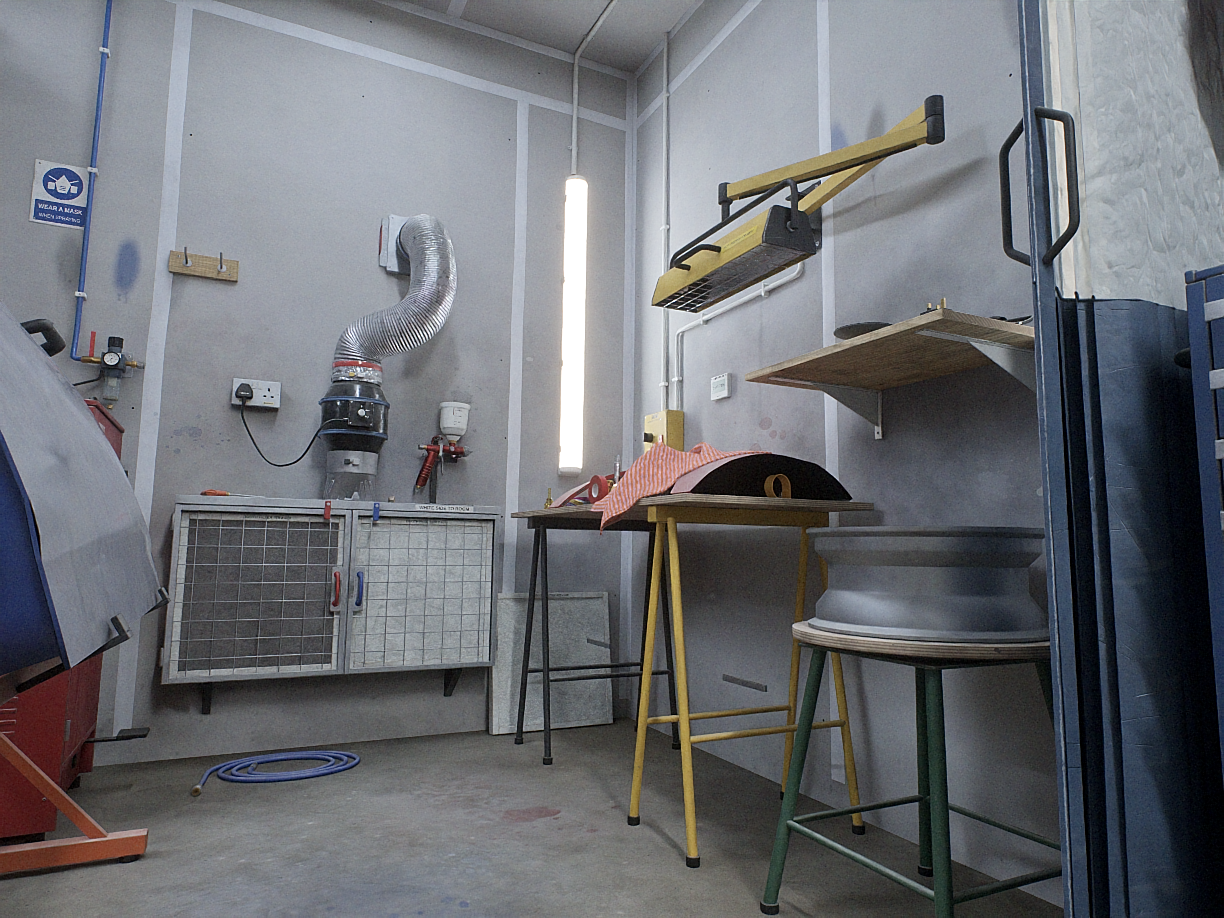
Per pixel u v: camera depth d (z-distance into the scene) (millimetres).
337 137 2773
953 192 1777
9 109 2344
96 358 2331
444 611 2621
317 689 2562
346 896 1453
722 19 2736
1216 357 894
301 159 2710
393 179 2848
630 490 1892
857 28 2104
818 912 1414
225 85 2623
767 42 2479
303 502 2428
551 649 2865
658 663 2849
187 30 2587
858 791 1922
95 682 2063
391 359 2779
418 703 2701
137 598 1132
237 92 2638
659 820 1883
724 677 1945
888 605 1253
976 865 1612
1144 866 928
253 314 2590
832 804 2000
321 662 2437
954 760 1677
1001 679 1588
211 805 1948
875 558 1279
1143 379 997
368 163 2813
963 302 1733
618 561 3100
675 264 1965
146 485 2403
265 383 2542
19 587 687
